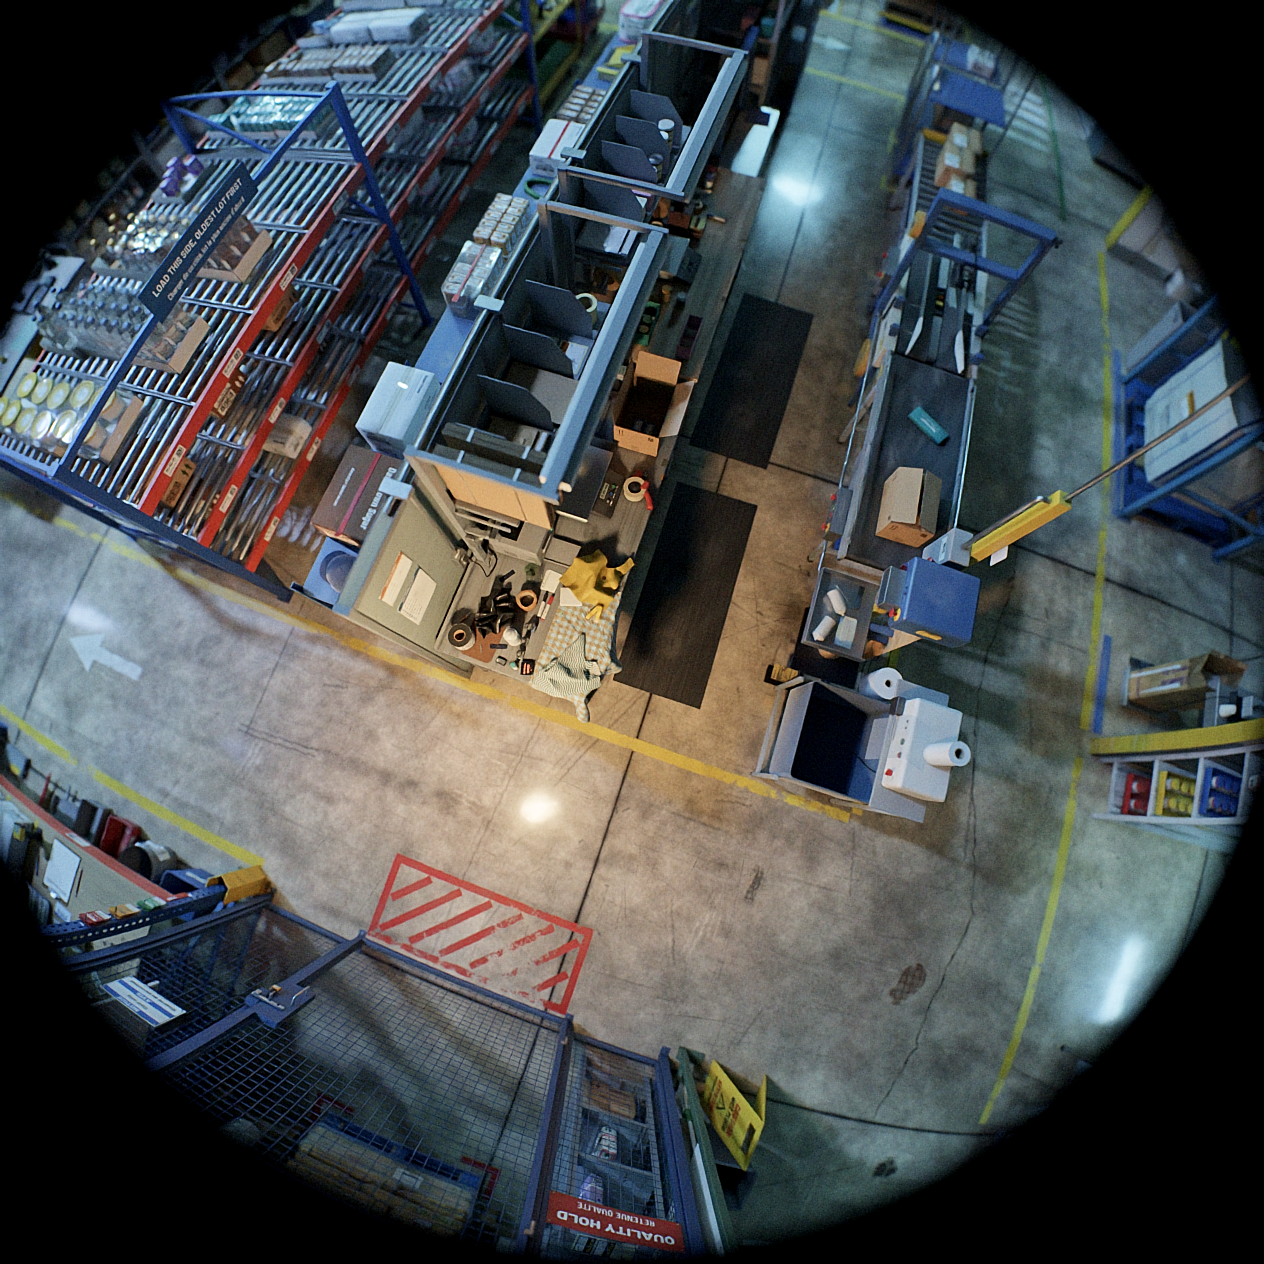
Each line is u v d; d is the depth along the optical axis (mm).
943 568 2565
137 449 2634
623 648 3822
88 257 4008
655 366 3077
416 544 2393
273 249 2942
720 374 4392
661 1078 2895
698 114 4157
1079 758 3627
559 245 2812
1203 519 3963
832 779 3315
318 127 3179
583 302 2632
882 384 3514
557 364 2486
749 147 4055
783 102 5124
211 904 2951
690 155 2351
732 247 3618
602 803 3565
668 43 3243
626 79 2827
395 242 3717
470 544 2723
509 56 4069
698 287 3524
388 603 2309
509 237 2918
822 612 3187
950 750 2181
